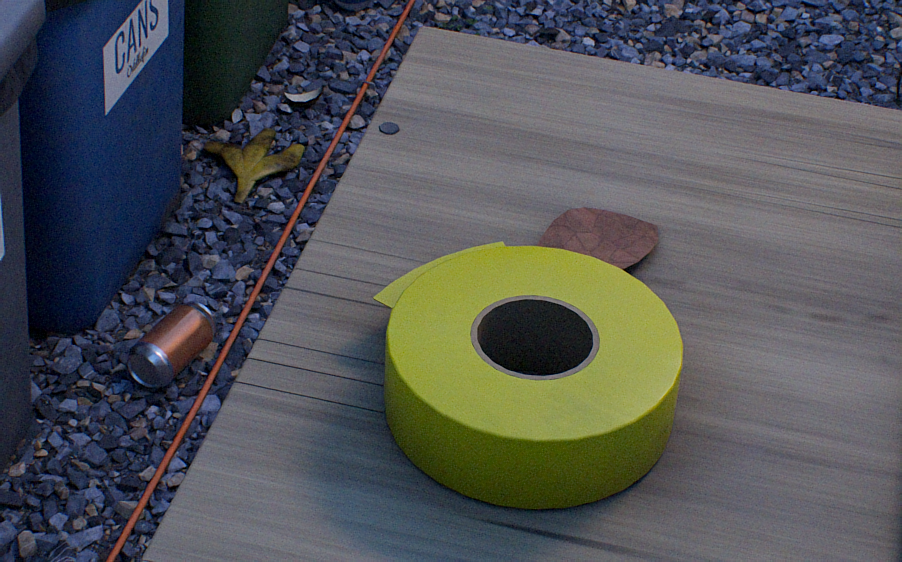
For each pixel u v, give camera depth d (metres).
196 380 2.440
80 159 2.313
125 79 2.381
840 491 0.595
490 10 3.189
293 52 3.044
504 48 0.785
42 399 2.411
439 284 0.614
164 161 2.611
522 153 0.728
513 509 0.582
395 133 0.734
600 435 0.565
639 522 0.580
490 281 0.617
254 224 2.704
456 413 0.568
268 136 2.848
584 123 0.745
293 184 2.769
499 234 0.688
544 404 0.573
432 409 0.570
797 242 0.693
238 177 2.764
